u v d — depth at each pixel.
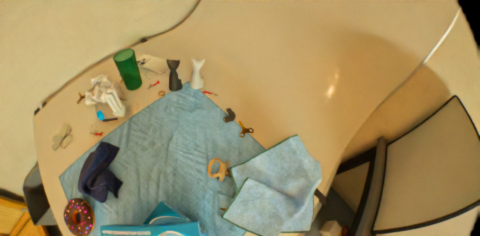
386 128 0.452
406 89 0.305
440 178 0.111
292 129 0.483
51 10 0.221
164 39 0.626
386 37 0.243
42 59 0.311
